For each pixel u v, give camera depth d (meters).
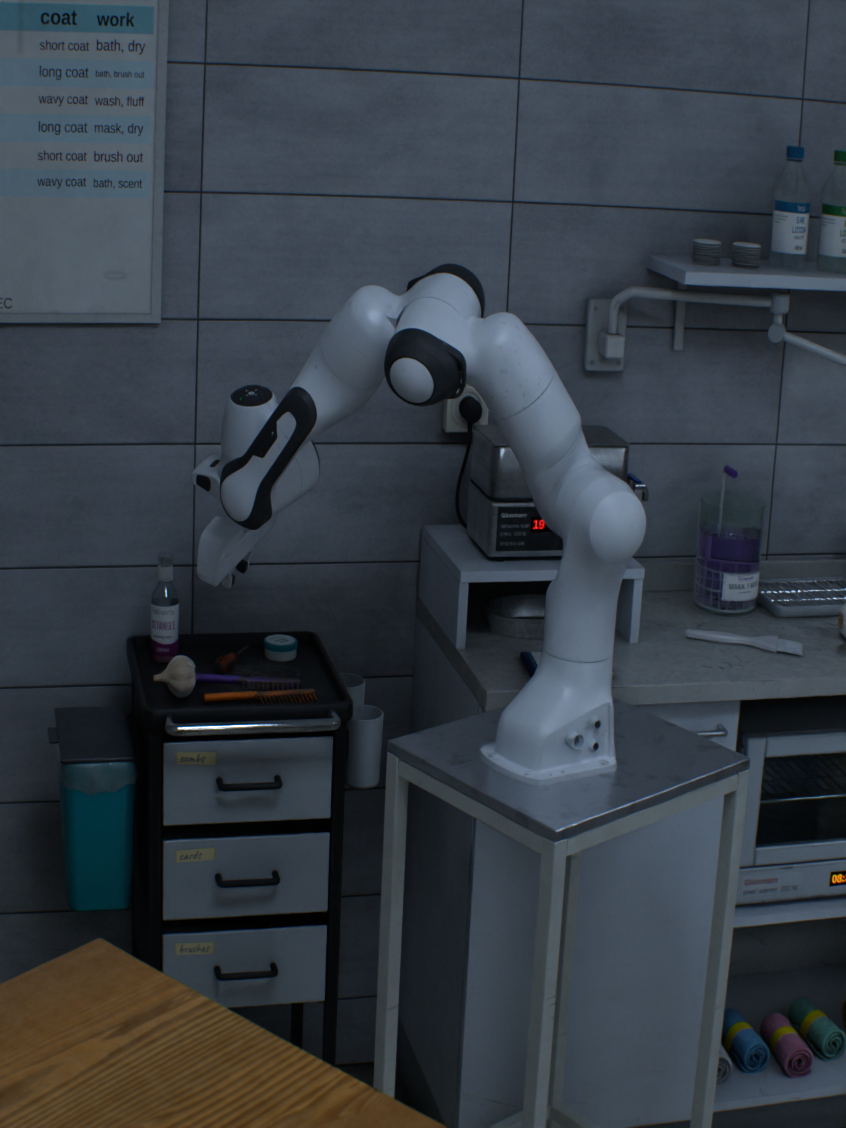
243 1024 1.778
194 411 3.293
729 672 3.176
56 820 3.405
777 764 3.493
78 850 3.000
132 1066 1.690
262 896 3.039
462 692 3.166
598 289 3.437
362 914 3.614
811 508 3.662
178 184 3.190
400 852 2.799
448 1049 3.286
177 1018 1.779
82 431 3.248
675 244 3.455
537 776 2.648
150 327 3.237
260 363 3.304
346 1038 3.671
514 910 3.158
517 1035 3.220
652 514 3.573
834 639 3.380
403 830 2.794
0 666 3.309
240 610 3.403
